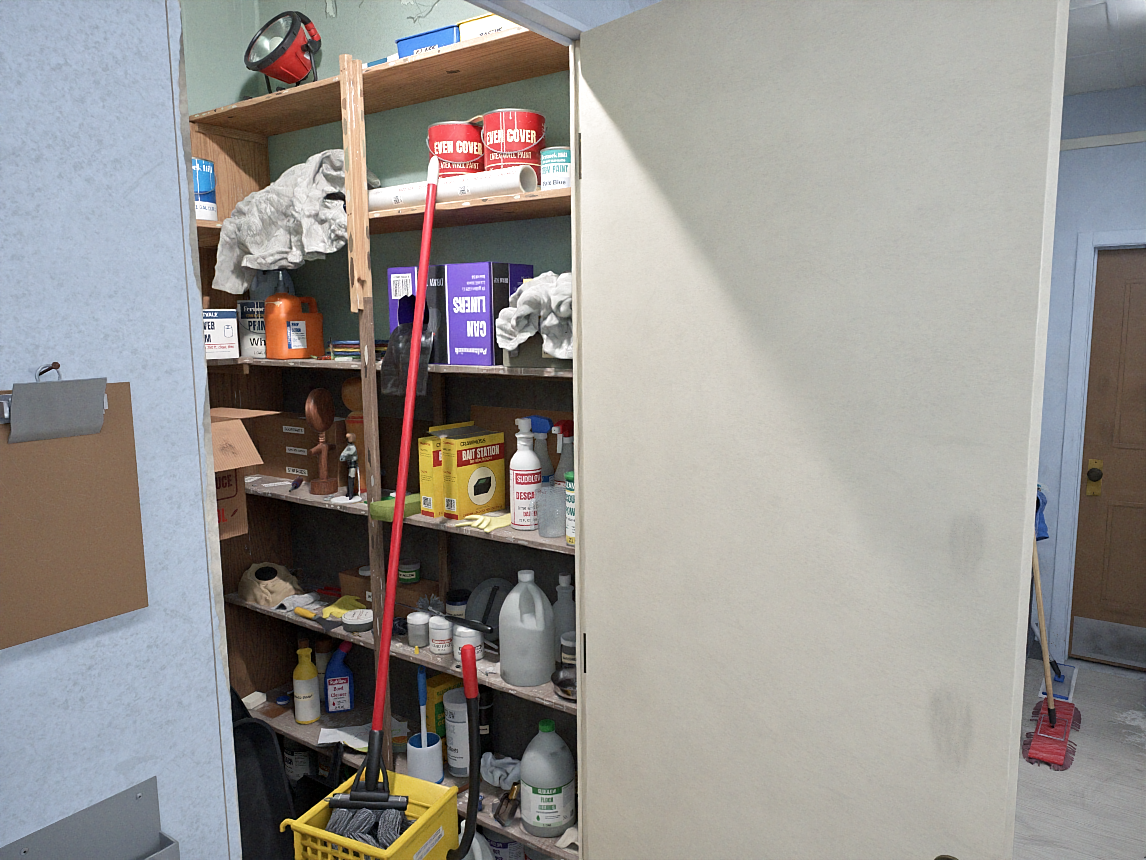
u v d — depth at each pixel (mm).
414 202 2255
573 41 1610
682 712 1530
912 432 1141
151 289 929
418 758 2503
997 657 1083
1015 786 1109
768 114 1265
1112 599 4040
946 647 1134
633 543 1584
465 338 2220
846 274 1193
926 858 1188
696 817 1529
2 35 794
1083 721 3540
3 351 813
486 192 2090
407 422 2075
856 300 1185
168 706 980
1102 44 3102
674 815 1573
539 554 2517
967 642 1112
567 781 2271
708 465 1424
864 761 1249
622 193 1515
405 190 2265
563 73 2264
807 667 1310
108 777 927
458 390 2630
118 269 898
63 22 837
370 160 2736
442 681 2643
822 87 1192
